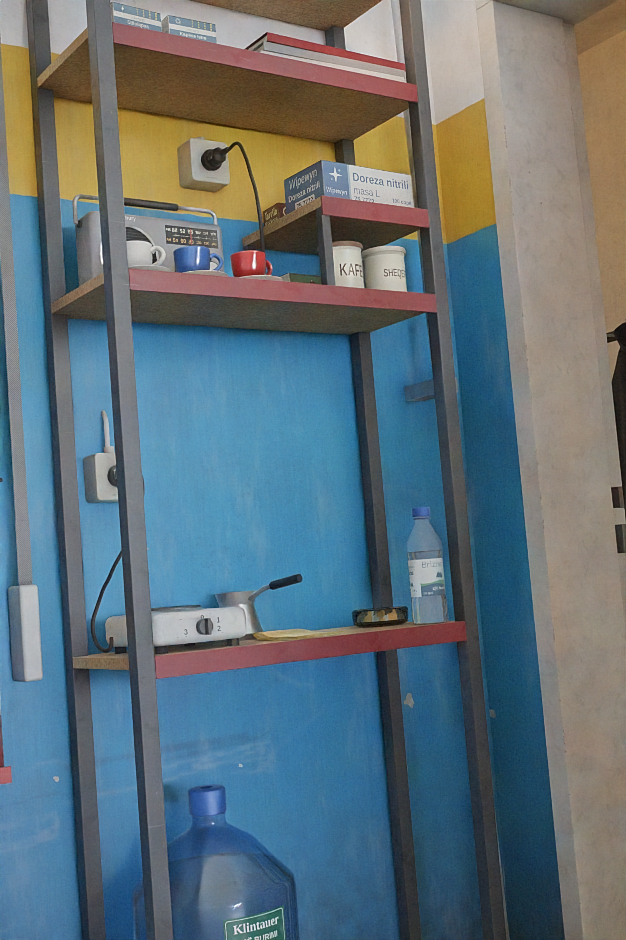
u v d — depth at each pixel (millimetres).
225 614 1971
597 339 2614
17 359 2039
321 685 2355
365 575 2445
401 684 2462
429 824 2459
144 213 2263
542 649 2448
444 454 2245
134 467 1873
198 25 2073
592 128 4380
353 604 2420
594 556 2512
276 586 2121
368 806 2382
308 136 2468
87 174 2207
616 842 2449
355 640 2065
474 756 2189
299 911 2267
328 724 2353
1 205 2056
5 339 2032
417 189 2299
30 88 2164
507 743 2539
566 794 2400
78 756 2023
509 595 2528
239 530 2294
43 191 2112
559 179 2591
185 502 2237
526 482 2479
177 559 2214
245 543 2298
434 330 2264
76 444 2131
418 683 2486
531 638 2476
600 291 2638
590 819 2416
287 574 2342
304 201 2218
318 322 2339
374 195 2239
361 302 2160
